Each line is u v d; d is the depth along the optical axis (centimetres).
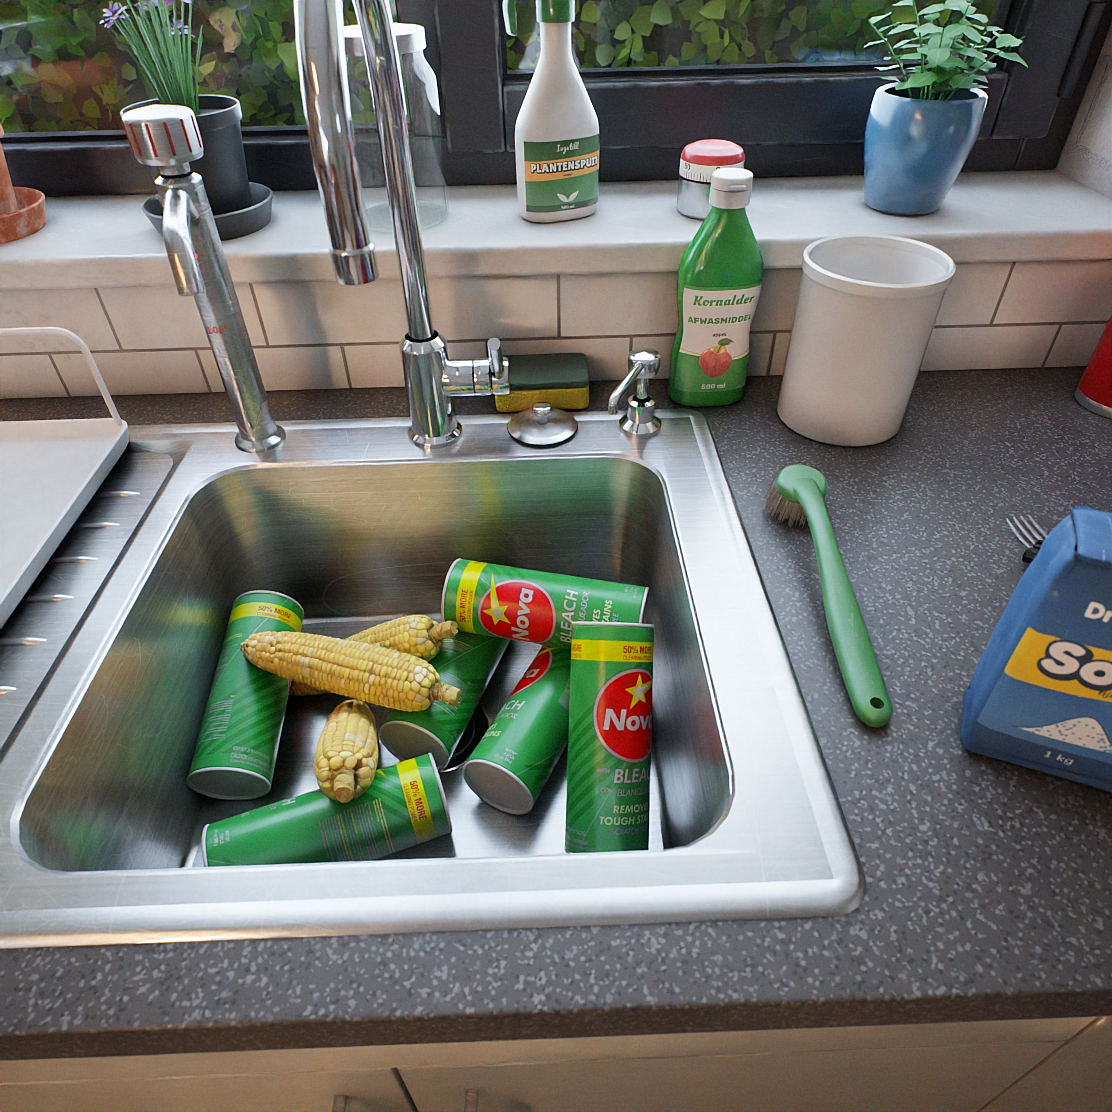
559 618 65.9
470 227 75.6
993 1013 38.2
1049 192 80.9
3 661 54.2
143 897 40.6
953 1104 60.9
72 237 75.4
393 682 62.6
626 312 77.5
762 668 51.7
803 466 63.5
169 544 63.7
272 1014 36.4
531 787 61.6
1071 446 71.6
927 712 49.0
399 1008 36.6
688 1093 56.5
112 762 53.9
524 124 70.7
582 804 57.8
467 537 76.9
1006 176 85.5
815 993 36.7
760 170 85.9
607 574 80.1
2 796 45.3
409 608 82.4
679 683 60.1
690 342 73.5
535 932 39.1
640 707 58.5
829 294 64.5
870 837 42.7
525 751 62.3
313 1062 49.2
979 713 44.7
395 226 60.9
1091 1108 63.0
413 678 62.7
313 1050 47.7
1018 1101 60.9
